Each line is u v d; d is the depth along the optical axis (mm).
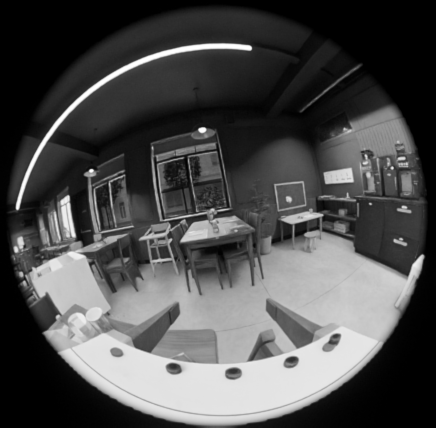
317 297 914
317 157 2437
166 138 2331
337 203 2124
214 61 932
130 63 436
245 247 1645
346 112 1023
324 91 919
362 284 667
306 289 1103
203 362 179
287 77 1053
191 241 1330
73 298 544
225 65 1030
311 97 1239
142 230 2503
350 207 1739
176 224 2526
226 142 2385
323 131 1897
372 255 870
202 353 210
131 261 1781
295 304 962
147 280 1888
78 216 2543
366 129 783
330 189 2281
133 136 2240
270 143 2422
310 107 1873
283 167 2496
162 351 206
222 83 1470
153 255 2578
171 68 931
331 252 1582
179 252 1476
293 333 60
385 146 523
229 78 1344
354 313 450
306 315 768
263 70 1090
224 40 516
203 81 1370
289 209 2607
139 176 2372
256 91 1697
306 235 1893
